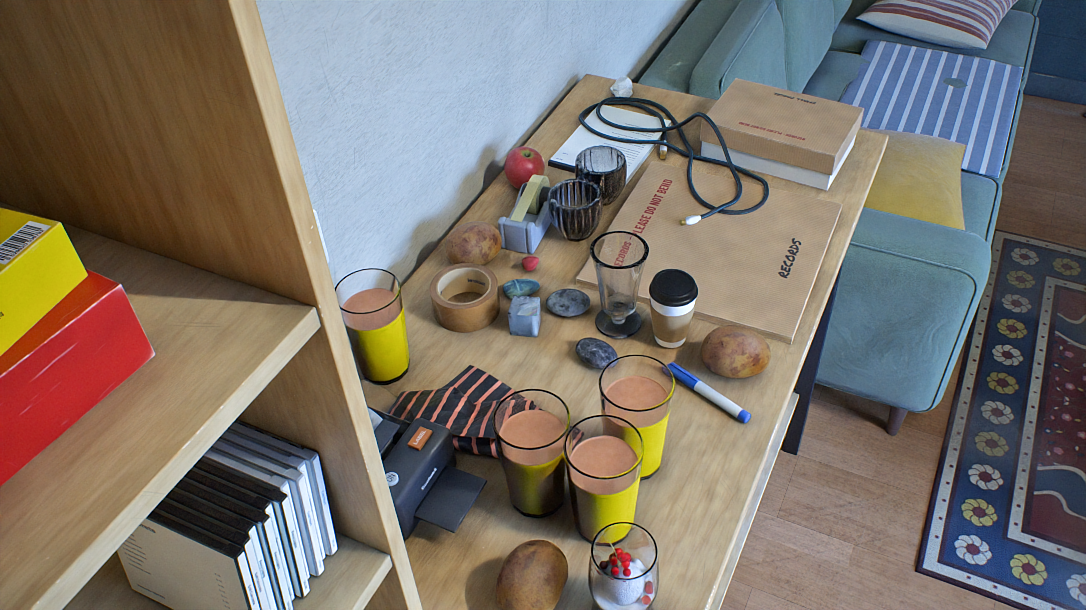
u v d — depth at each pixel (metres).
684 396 1.240
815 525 2.122
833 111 1.593
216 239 0.602
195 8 0.470
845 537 2.096
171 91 0.523
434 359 1.307
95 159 0.604
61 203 0.661
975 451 2.247
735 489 1.130
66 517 0.490
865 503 2.159
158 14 0.485
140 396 0.551
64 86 0.566
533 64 1.684
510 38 1.573
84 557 0.475
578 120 1.741
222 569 0.690
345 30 1.158
